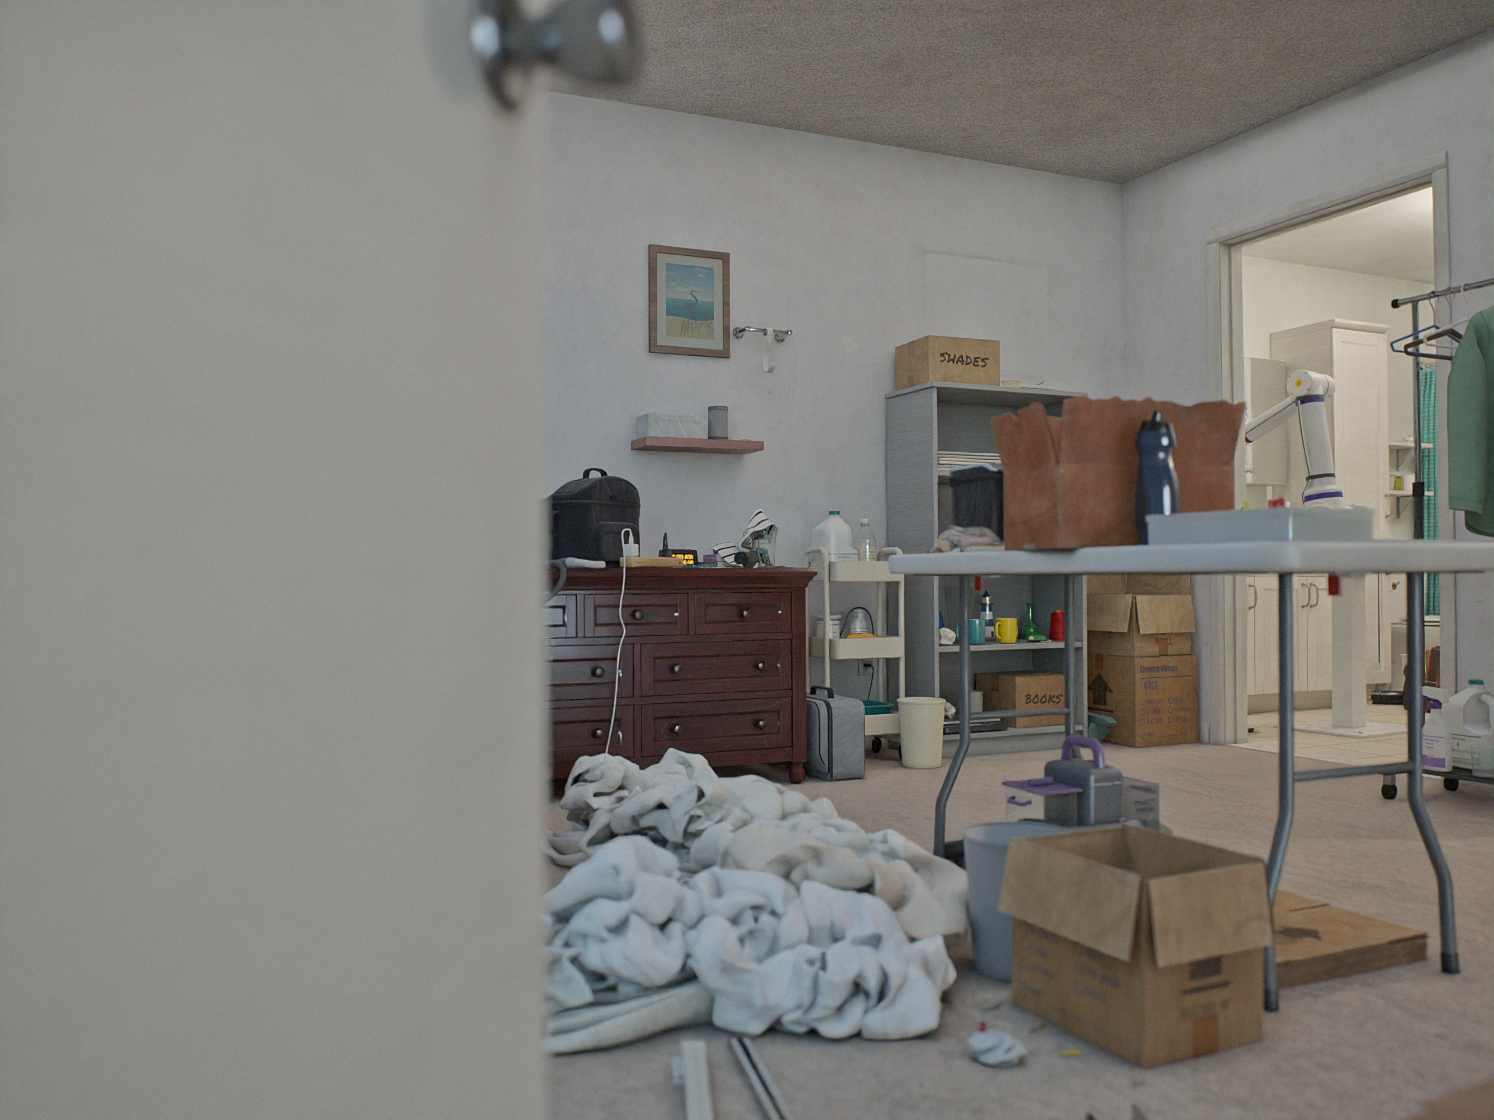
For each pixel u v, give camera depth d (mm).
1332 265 6831
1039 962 1884
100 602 314
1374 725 5343
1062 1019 1834
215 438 362
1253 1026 1767
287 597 400
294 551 404
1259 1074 1658
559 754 3710
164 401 339
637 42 580
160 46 337
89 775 309
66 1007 299
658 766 3215
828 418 4792
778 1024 1843
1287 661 1946
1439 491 3993
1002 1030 1836
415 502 491
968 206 5076
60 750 299
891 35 3904
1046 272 5237
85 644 308
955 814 3510
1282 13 3732
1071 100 4445
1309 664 6027
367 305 453
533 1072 613
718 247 4608
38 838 291
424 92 500
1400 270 6936
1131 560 2075
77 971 303
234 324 372
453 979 522
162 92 338
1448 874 2068
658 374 4503
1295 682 5985
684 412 4544
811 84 4299
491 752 566
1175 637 4935
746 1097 1605
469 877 540
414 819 488
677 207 4542
